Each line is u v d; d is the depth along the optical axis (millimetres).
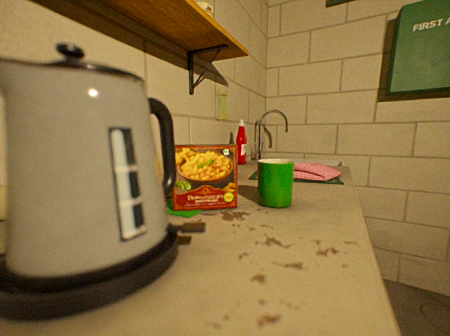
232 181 451
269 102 1824
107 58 592
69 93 191
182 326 181
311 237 335
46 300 186
